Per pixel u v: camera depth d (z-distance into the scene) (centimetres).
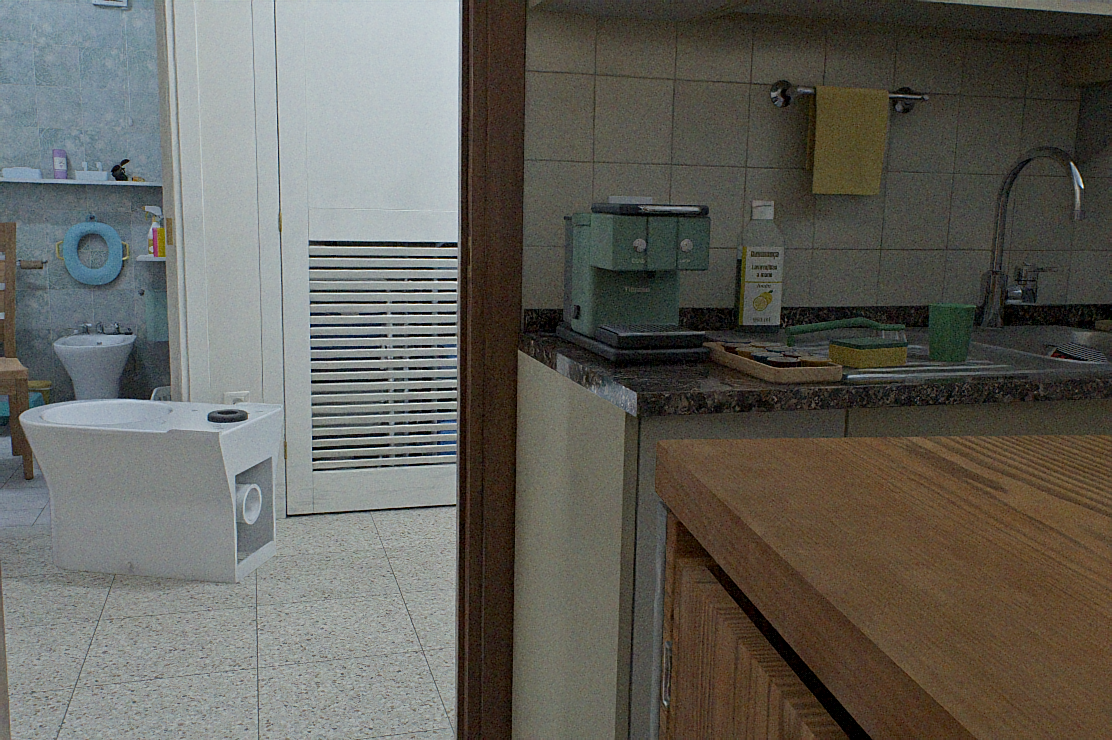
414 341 372.1
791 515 49.4
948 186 206.2
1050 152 183.3
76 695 236.8
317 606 289.8
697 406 129.5
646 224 147.1
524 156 181.1
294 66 344.7
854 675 36.7
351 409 369.7
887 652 34.5
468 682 193.8
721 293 196.0
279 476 365.0
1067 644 35.4
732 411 131.0
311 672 249.8
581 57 181.1
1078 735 29.3
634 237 146.7
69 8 525.4
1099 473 58.9
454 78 360.9
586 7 173.8
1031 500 53.0
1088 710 30.8
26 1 519.8
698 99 188.4
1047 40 201.3
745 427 136.4
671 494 61.1
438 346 402.5
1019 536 47.1
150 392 565.6
